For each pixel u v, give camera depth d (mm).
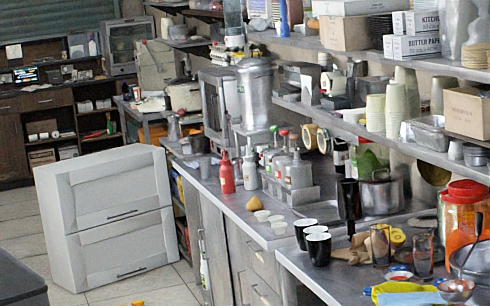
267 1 4364
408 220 3260
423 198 3628
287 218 3523
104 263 5409
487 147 2386
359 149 4166
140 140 6905
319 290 2780
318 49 3366
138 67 7267
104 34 8379
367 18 2982
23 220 7063
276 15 4102
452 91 2467
